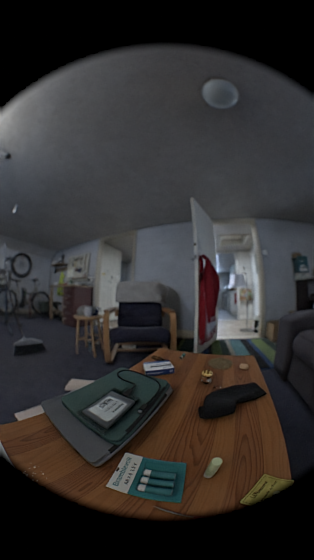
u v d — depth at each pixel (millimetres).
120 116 515
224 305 6228
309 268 1553
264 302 1781
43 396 433
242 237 3042
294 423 224
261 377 330
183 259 2272
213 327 1335
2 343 755
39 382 541
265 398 224
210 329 1313
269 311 1750
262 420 153
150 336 1144
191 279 2195
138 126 643
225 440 131
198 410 234
